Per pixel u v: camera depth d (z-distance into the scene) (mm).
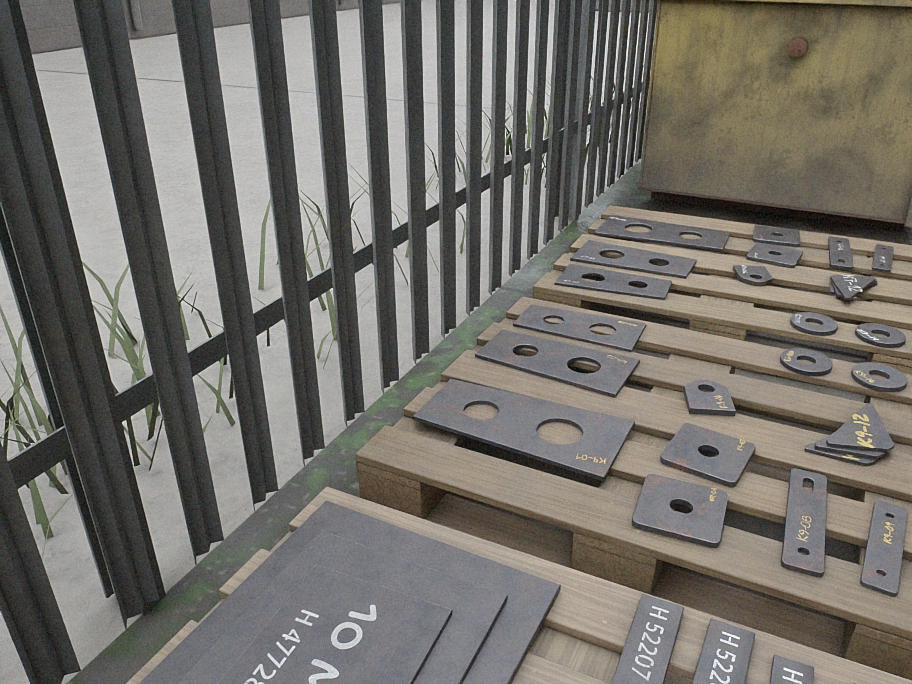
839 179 2722
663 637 1031
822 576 1143
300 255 1366
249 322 1277
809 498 1289
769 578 1141
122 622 1241
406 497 1414
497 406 1553
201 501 1271
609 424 1491
